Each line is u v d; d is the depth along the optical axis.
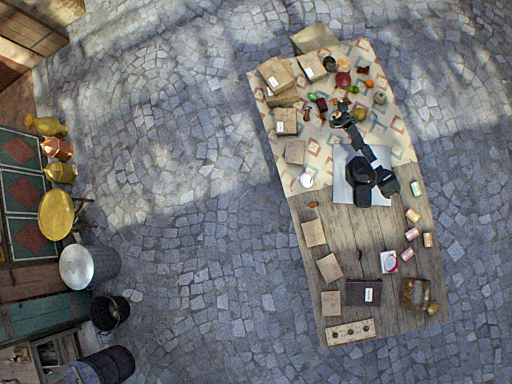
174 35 2.950
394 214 1.712
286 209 2.708
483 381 2.079
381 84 1.650
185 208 3.056
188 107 2.962
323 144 1.840
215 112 2.867
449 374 2.219
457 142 2.065
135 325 3.358
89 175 3.447
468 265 2.123
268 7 2.558
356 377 2.561
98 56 3.313
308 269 1.942
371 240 1.780
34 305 2.764
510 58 1.684
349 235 1.830
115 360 3.134
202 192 2.980
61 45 3.448
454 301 2.189
